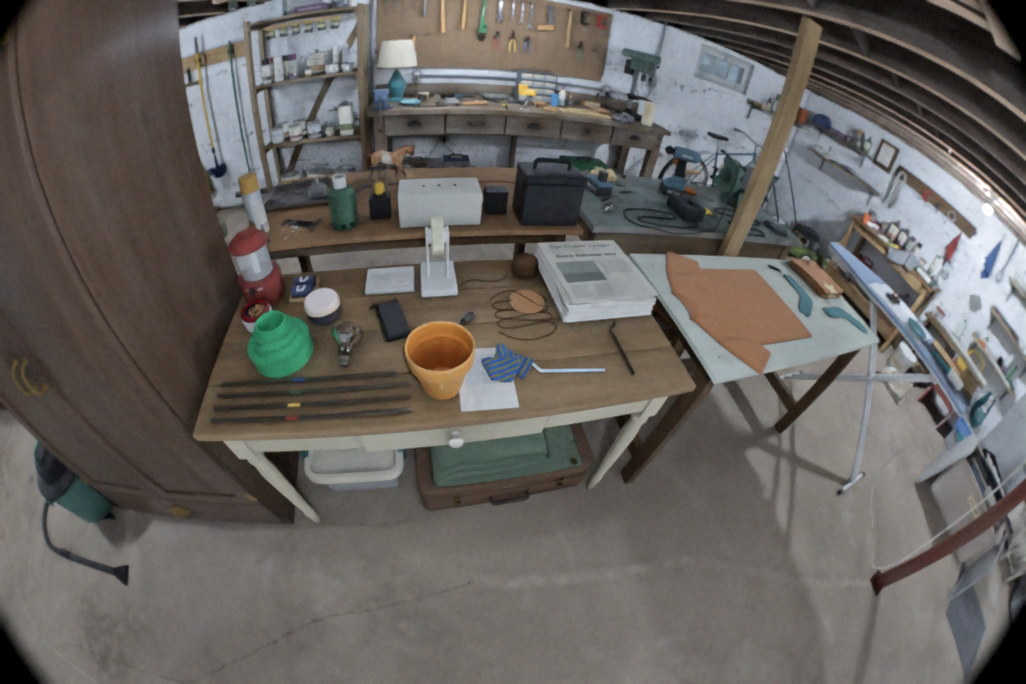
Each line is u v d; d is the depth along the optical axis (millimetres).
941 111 608
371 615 1018
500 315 1011
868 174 2568
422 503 1358
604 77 2828
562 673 933
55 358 398
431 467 1271
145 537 953
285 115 2485
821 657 823
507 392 833
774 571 1178
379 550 1198
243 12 1722
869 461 1581
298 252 1110
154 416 591
